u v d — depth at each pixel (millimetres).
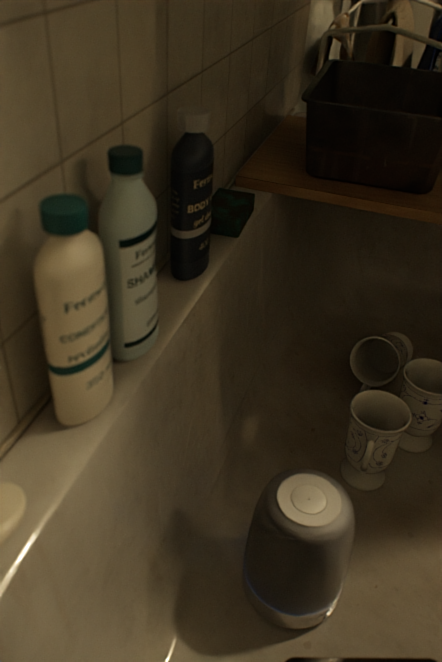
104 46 508
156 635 683
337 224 1235
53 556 466
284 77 1153
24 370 508
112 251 522
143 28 566
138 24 555
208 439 823
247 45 884
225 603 740
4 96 402
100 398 527
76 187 518
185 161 632
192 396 741
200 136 644
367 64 1070
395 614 744
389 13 1245
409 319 1236
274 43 1025
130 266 536
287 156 1020
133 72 568
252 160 997
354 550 813
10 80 404
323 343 1168
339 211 1225
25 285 479
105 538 560
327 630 723
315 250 1214
